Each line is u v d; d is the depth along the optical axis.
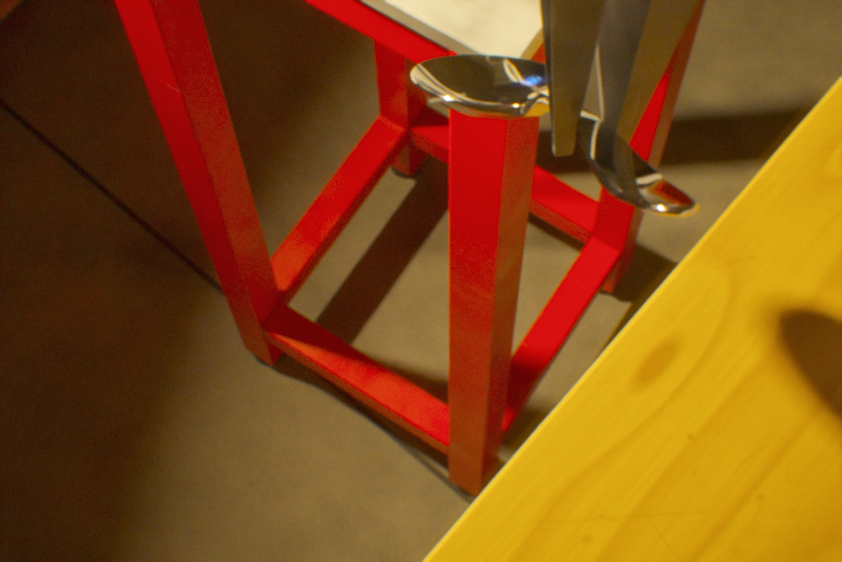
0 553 1.560
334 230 1.563
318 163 1.741
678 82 1.255
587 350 1.637
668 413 0.694
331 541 1.557
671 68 1.193
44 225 1.716
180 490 1.583
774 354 0.705
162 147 1.755
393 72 1.506
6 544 1.564
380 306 1.665
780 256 0.725
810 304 0.715
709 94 1.766
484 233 0.942
